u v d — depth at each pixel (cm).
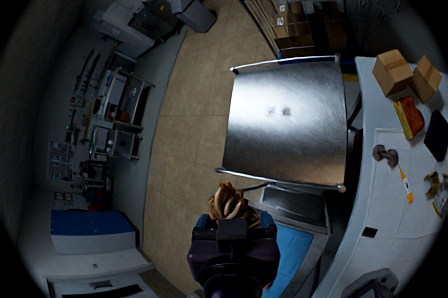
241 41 184.7
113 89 387.4
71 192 319.8
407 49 57.4
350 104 101.6
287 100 51.8
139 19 236.7
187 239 171.8
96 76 374.0
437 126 13.1
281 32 98.6
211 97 193.5
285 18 98.1
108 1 213.8
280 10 111.0
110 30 261.4
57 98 275.0
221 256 11.4
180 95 233.0
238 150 59.5
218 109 182.9
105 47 374.0
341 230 71.8
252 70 62.8
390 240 19.7
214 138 177.8
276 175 49.3
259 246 13.0
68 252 114.3
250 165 55.4
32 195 170.5
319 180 40.8
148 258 211.1
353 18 97.8
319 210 82.6
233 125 63.0
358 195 32.2
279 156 50.0
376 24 79.6
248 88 62.2
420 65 14.6
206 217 21.2
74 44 278.7
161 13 240.8
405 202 20.4
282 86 53.8
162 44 336.6
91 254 150.2
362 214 29.7
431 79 11.9
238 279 8.9
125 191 296.6
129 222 260.1
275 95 54.8
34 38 70.4
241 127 60.7
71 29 230.7
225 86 184.0
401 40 60.8
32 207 137.9
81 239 143.4
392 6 55.5
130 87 398.7
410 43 52.4
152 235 215.7
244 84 63.8
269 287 38.1
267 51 159.0
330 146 40.8
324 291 26.4
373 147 32.0
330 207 97.0
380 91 31.7
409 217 17.4
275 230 16.5
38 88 173.9
